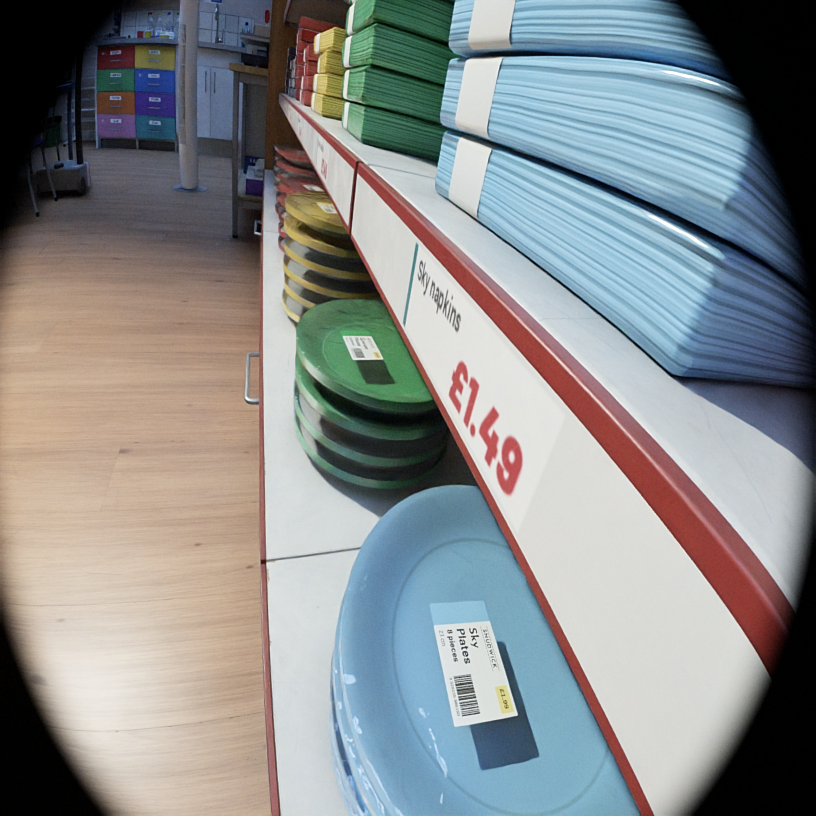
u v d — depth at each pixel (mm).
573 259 111
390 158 291
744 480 59
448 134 187
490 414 99
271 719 283
